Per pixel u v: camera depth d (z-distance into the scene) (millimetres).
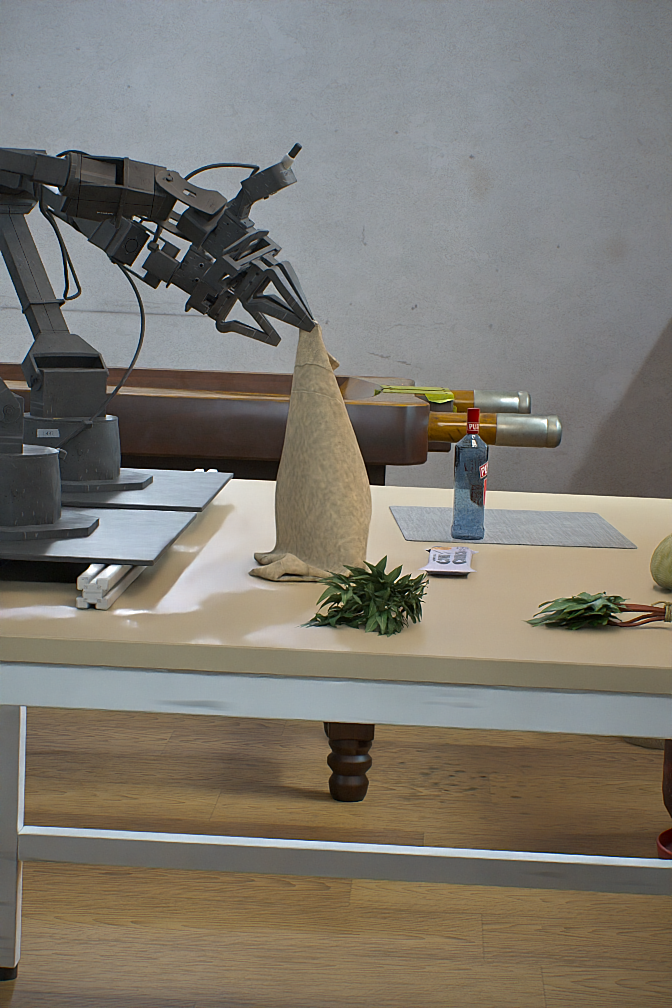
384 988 3421
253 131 6048
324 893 3893
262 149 6052
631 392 6080
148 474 2937
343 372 6109
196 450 4334
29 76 6059
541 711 2036
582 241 6041
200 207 2449
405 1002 3363
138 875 3955
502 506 3135
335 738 4484
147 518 2581
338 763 4495
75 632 2067
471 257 6059
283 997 3364
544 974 3515
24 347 6141
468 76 6006
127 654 2039
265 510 2989
